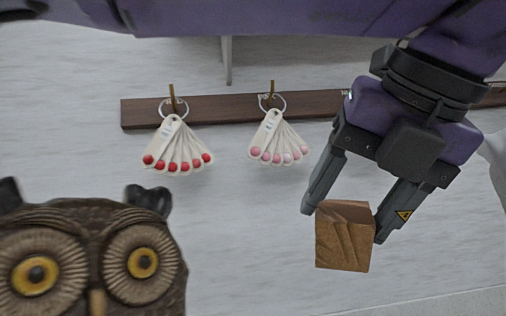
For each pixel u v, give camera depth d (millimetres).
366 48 551
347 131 238
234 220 433
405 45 565
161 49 499
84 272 161
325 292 420
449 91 200
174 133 410
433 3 168
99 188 423
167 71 489
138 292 176
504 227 482
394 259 445
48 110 446
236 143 467
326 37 548
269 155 421
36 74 460
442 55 197
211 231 425
